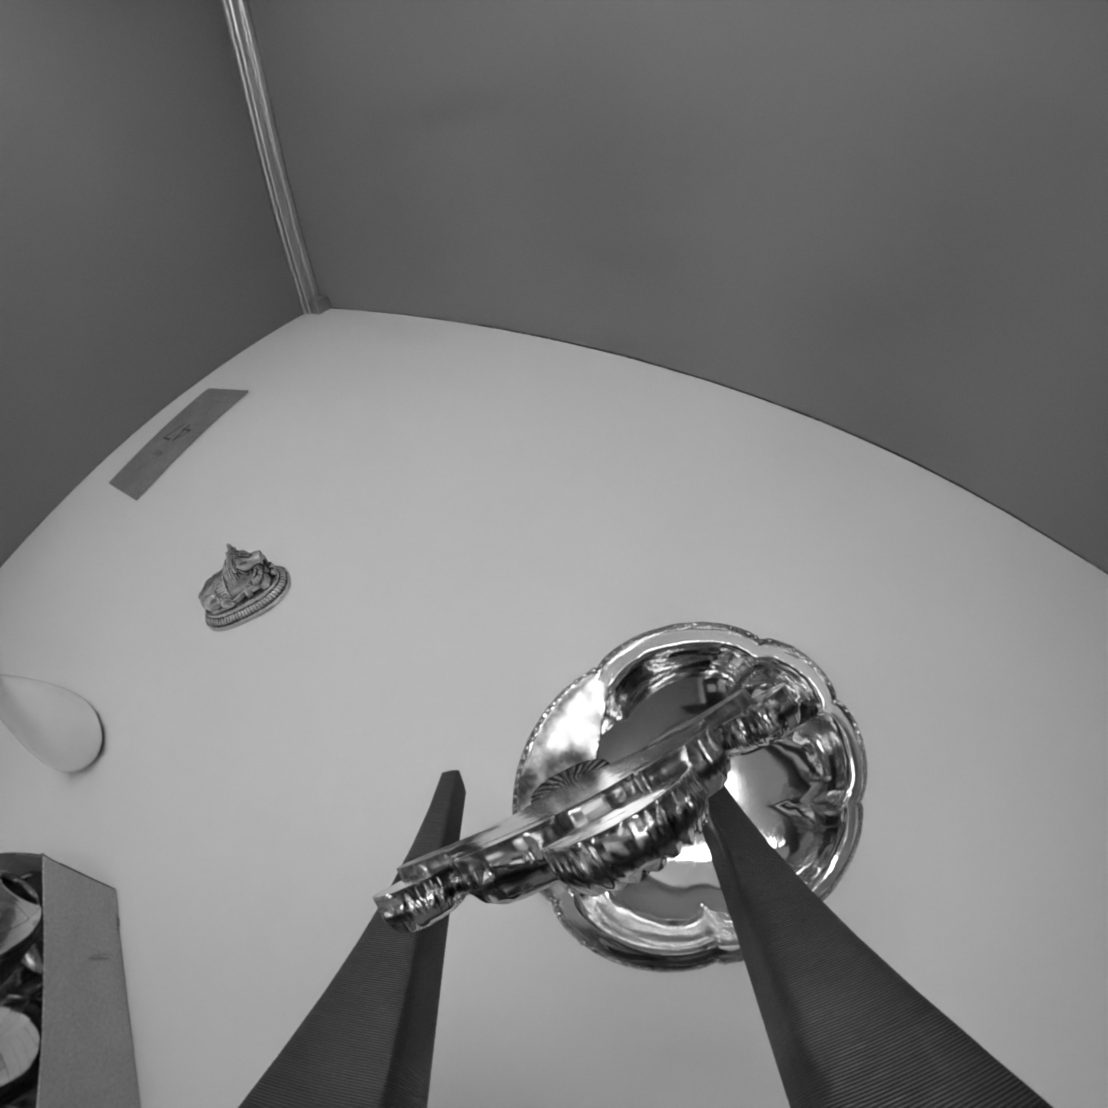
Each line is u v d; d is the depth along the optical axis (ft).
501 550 1.041
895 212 0.729
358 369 1.706
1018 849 0.449
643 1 0.622
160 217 1.334
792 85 0.640
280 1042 0.375
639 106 0.888
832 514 1.039
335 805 0.687
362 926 0.544
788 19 0.511
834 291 0.992
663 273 1.269
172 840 0.601
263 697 0.827
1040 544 0.896
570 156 1.114
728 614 0.891
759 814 0.342
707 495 1.106
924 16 0.355
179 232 1.465
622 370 1.513
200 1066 0.313
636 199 1.128
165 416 1.779
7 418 1.079
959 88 0.419
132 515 1.282
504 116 1.087
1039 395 0.733
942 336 0.858
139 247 1.327
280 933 0.516
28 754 0.664
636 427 1.297
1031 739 0.576
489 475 1.206
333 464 1.304
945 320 0.825
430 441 1.326
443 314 1.920
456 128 1.189
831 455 1.182
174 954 0.444
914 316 0.882
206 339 1.910
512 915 0.565
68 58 0.592
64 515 1.376
